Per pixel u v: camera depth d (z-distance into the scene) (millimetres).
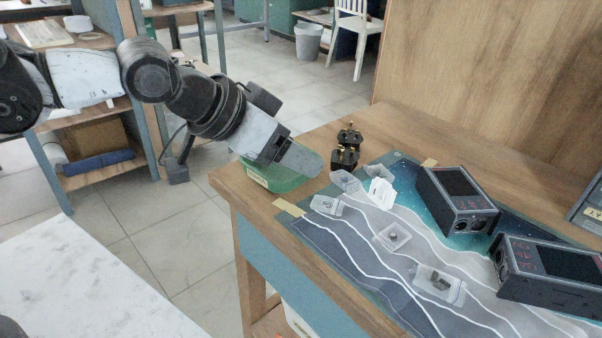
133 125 1810
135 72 281
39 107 247
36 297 509
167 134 1714
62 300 507
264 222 481
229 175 563
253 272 696
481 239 466
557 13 552
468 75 690
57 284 528
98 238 1480
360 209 499
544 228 495
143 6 1432
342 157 563
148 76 286
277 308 832
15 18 1583
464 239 469
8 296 508
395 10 753
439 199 480
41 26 1457
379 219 492
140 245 1460
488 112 688
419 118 762
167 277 1339
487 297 397
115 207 1638
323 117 2488
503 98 658
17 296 509
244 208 507
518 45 607
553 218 517
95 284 531
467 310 382
